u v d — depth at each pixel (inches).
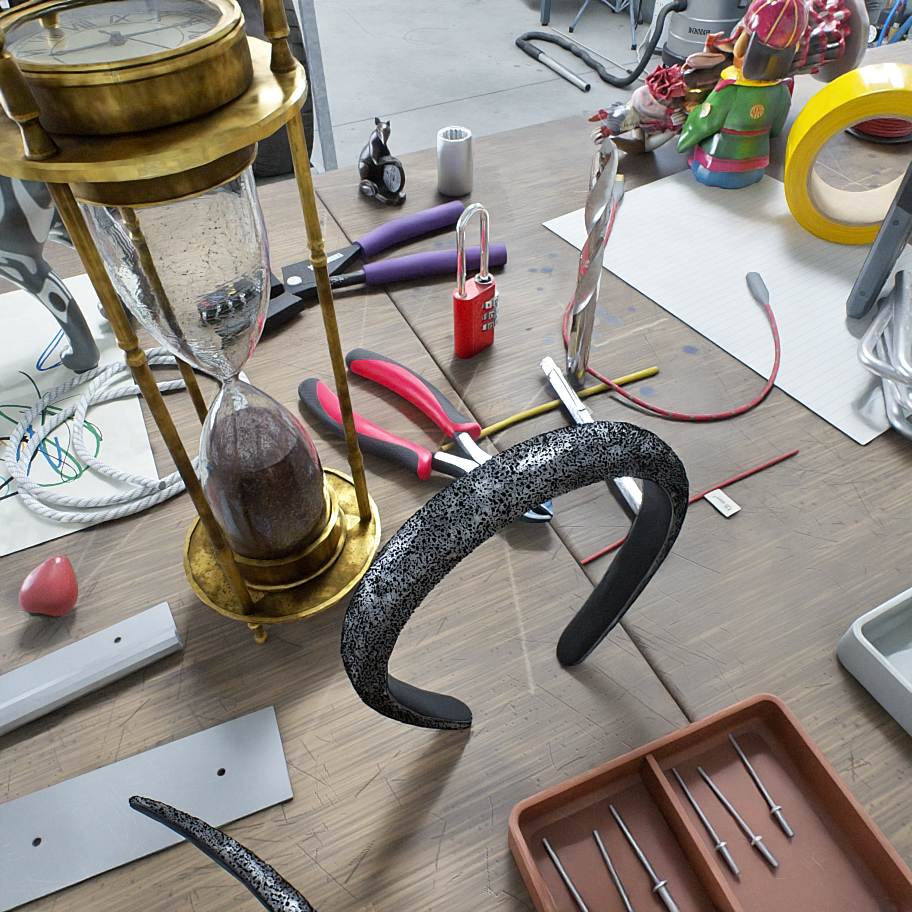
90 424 16.87
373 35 139.86
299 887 10.37
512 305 19.82
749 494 15.15
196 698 12.33
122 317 7.67
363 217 23.19
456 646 12.90
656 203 23.37
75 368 17.77
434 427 16.66
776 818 10.74
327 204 23.85
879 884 10.06
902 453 15.87
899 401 16.23
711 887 9.86
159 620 13.30
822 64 25.27
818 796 10.83
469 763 11.51
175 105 6.61
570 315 19.47
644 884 10.19
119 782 11.33
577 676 12.48
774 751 11.39
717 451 16.00
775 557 14.07
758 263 20.92
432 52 133.01
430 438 16.43
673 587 13.65
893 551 14.12
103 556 14.36
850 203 21.75
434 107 116.09
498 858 10.58
